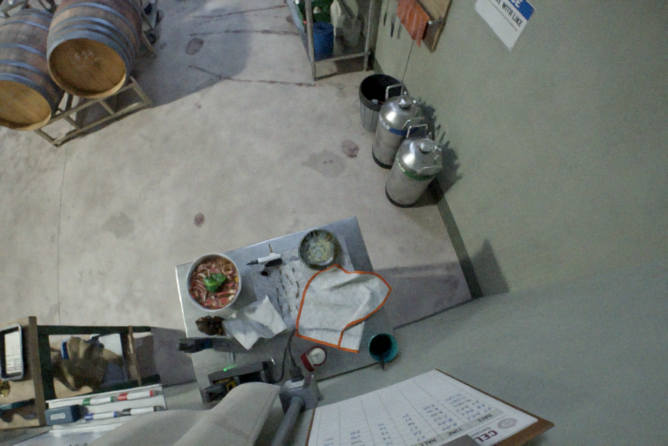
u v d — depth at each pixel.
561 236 0.904
